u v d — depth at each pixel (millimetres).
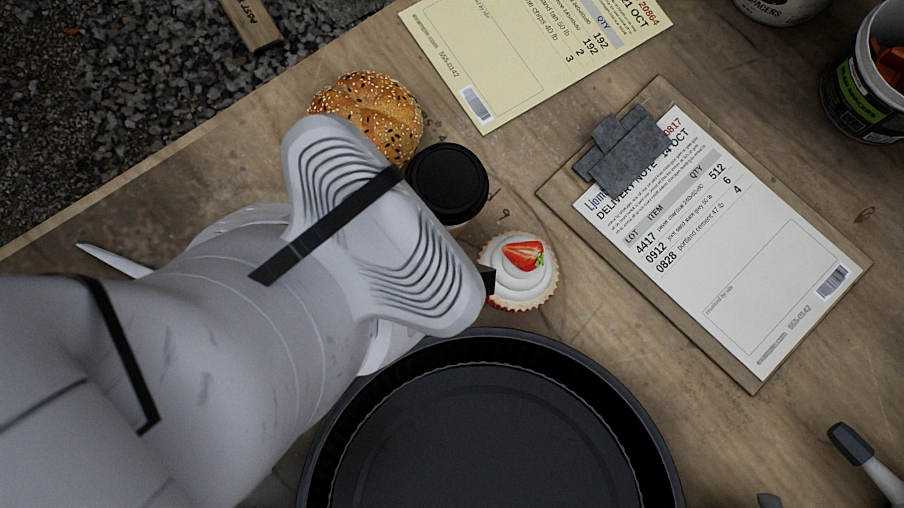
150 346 235
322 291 312
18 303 190
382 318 328
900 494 756
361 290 325
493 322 796
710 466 782
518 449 766
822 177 865
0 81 1613
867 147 878
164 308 237
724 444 788
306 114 803
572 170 837
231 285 273
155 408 208
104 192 792
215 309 256
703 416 793
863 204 862
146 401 206
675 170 845
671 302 813
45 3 1666
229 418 246
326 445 726
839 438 765
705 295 816
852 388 813
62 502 169
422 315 324
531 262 730
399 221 317
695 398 796
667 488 745
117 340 209
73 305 207
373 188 314
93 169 1596
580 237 823
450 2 872
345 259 324
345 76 802
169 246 785
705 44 890
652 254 821
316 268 319
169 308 238
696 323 810
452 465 757
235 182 806
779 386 807
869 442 802
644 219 829
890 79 839
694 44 889
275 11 1710
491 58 861
